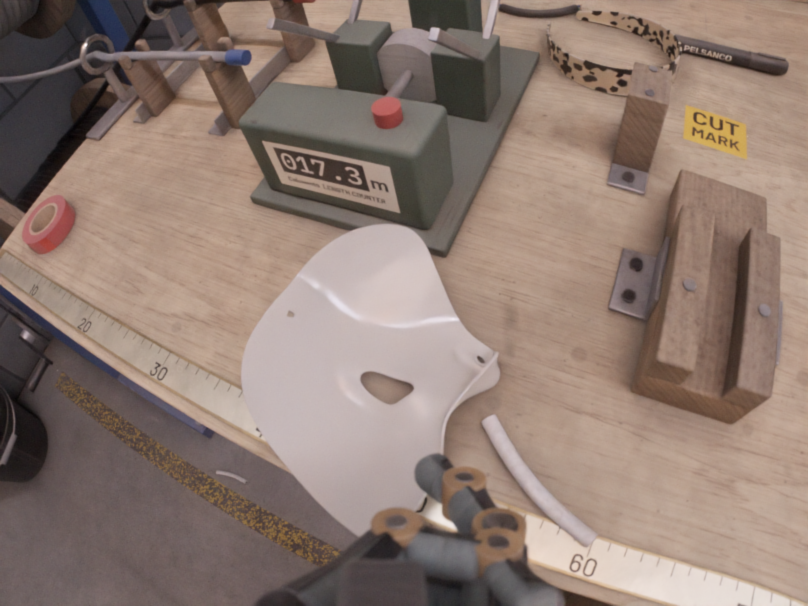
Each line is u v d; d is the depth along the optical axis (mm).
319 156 321
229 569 1067
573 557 236
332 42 384
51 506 1192
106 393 1364
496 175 377
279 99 331
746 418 256
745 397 224
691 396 249
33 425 1251
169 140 469
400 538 124
